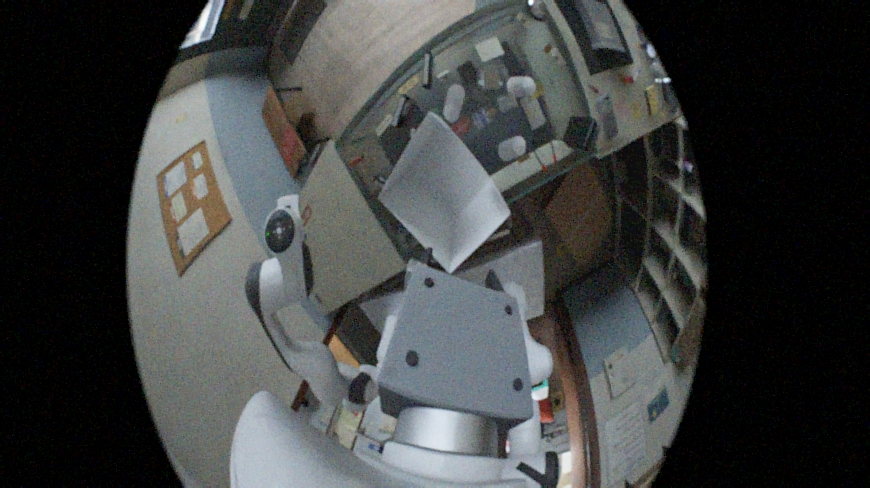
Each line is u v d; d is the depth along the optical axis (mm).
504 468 249
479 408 61
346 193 705
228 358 535
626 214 750
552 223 1276
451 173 559
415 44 912
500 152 468
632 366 448
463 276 774
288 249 260
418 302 96
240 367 596
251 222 901
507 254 670
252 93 850
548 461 189
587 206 1030
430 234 465
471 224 479
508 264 683
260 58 784
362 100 1243
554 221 1236
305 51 952
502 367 75
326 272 1013
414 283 105
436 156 543
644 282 547
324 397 382
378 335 2594
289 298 295
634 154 410
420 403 64
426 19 766
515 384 67
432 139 517
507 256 667
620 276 970
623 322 748
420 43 901
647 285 552
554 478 148
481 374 72
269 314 277
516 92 354
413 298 97
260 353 763
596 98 227
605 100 198
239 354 619
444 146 519
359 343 2204
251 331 749
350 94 1222
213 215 579
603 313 1013
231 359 553
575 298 1405
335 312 1431
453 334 85
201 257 472
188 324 299
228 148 681
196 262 428
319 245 911
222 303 591
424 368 71
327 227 828
